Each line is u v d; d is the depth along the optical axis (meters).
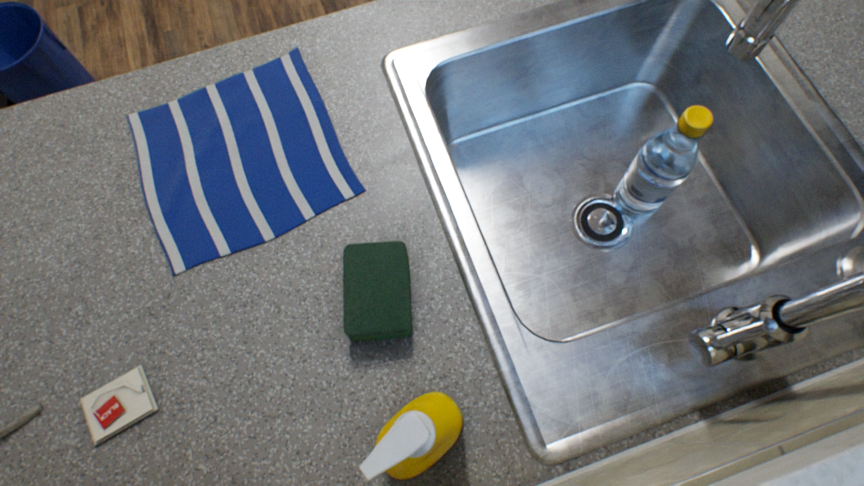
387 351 0.518
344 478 0.477
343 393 0.504
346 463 0.481
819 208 0.610
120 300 0.547
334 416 0.497
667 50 0.759
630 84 0.825
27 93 1.524
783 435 0.327
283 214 0.576
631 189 0.680
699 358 0.460
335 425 0.494
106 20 1.893
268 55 0.660
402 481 0.474
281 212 0.577
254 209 0.580
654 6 0.687
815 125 0.592
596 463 0.473
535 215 0.750
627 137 0.792
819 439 0.307
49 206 0.591
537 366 0.505
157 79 0.652
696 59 0.728
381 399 0.501
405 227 0.566
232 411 0.502
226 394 0.508
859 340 0.502
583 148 0.788
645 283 0.707
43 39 1.476
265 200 0.583
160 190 0.592
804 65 0.626
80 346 0.531
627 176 0.683
